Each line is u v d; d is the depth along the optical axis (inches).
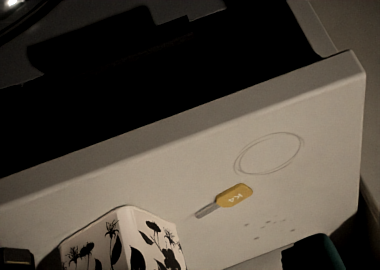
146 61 20.42
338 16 27.59
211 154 16.67
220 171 17.61
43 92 21.27
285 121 16.38
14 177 16.27
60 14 23.53
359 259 29.49
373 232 24.03
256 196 19.67
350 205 22.57
